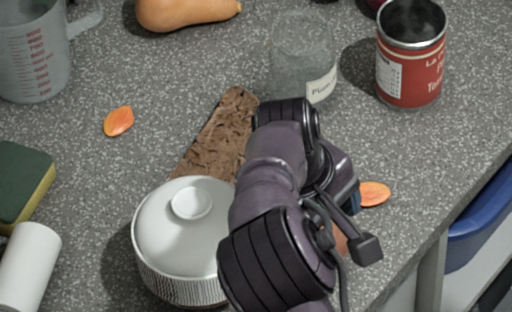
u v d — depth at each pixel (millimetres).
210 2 1727
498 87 1680
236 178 1156
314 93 1635
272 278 1033
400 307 1780
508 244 2009
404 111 1661
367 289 1523
